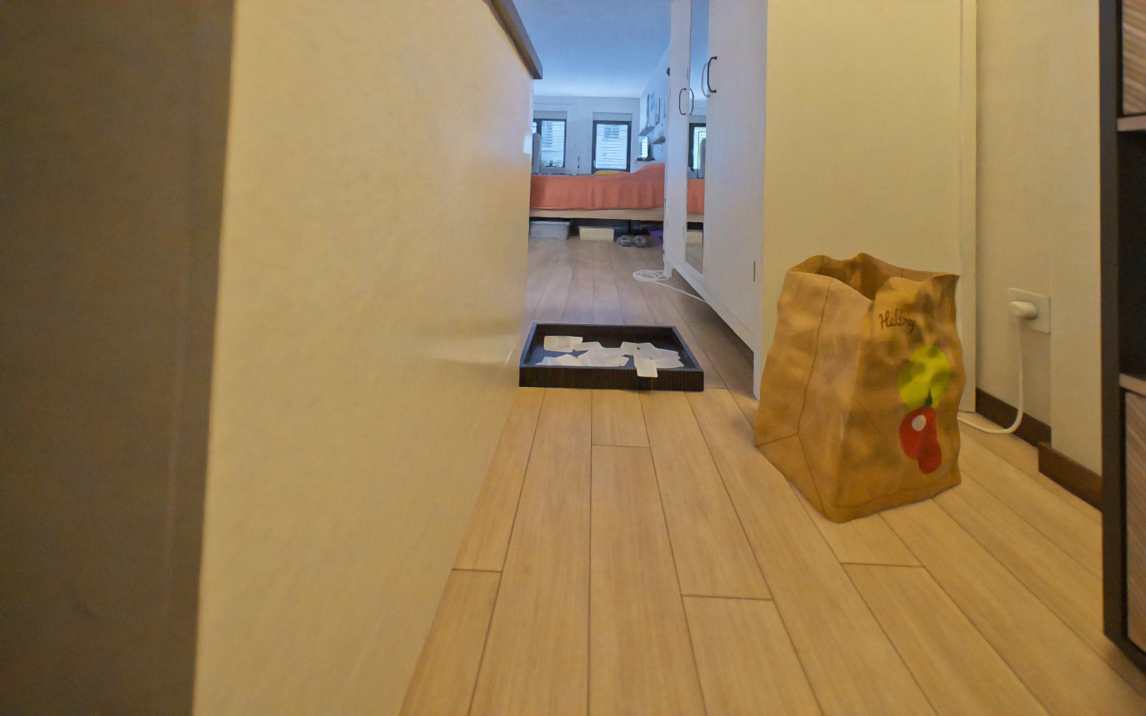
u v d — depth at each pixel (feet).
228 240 0.593
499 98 2.209
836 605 1.574
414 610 1.298
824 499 2.023
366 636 1.012
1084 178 2.222
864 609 1.562
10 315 0.587
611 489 2.131
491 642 1.410
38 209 0.591
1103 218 1.504
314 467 0.797
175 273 0.585
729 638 1.447
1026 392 2.695
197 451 0.576
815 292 2.439
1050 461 2.311
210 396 0.578
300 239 0.739
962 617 1.544
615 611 1.525
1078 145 2.255
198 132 0.591
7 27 0.601
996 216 2.933
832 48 3.123
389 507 1.110
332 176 0.824
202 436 0.577
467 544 1.785
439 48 1.356
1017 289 2.750
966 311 3.016
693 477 2.238
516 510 1.976
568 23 14.983
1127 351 1.449
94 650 0.570
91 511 0.576
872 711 1.257
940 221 3.066
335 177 0.833
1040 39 2.678
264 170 0.654
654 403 2.980
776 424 2.408
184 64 0.594
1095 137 2.179
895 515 2.021
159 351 0.582
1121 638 1.417
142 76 0.595
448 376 1.544
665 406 2.945
